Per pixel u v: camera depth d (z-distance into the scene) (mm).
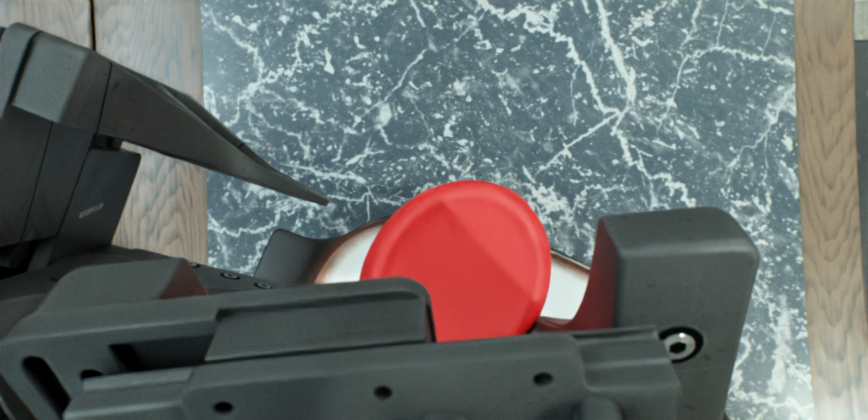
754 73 384
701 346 96
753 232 382
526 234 174
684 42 387
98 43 413
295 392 73
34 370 88
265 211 402
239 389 73
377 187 398
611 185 388
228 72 405
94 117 168
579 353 72
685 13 387
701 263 87
